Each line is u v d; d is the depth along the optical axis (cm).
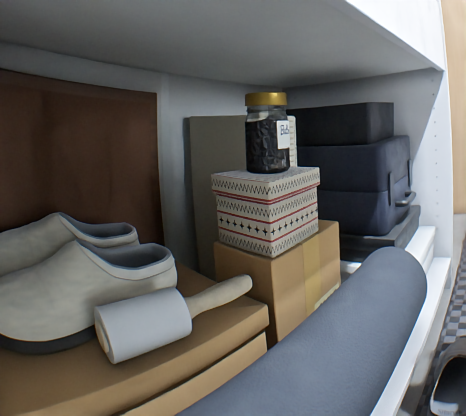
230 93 89.7
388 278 43.2
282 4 31.8
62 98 42.8
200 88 80.0
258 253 39.5
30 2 23.2
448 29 151.6
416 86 87.9
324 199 70.0
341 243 65.4
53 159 39.1
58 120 41.4
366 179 65.6
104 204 46.7
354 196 66.4
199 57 53.7
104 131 50.0
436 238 77.9
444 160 80.6
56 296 18.0
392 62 71.2
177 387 20.7
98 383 14.4
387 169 65.8
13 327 12.5
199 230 65.9
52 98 40.9
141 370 18.3
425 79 86.8
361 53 58.5
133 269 28.0
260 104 47.7
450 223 76.7
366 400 23.5
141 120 58.2
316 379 22.7
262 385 20.8
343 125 71.8
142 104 59.1
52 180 38.0
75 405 11.1
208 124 67.6
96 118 48.8
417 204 82.5
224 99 87.2
